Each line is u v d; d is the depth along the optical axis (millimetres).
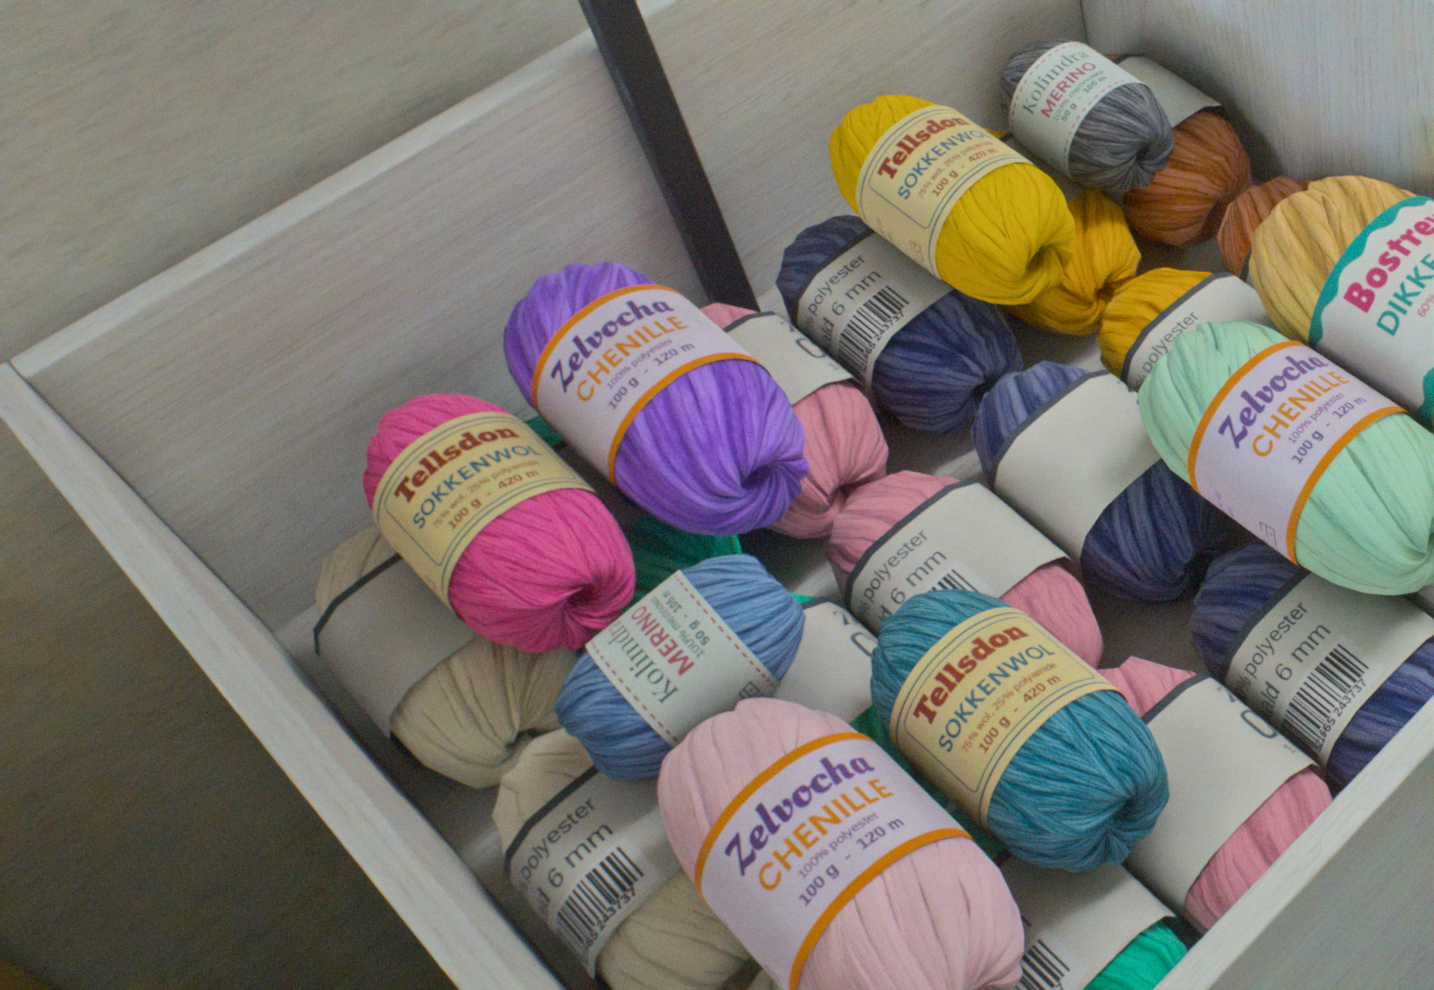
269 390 826
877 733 789
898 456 976
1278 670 811
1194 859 753
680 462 795
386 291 846
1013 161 918
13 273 740
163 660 906
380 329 855
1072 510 868
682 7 888
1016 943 679
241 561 867
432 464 789
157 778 945
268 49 772
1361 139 1005
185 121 761
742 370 828
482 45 852
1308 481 784
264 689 642
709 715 747
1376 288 834
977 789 712
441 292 871
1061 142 964
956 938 654
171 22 734
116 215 760
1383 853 704
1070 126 958
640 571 845
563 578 772
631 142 911
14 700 852
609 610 801
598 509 799
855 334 938
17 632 833
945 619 750
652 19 878
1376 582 786
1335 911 696
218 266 772
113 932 980
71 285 762
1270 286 870
